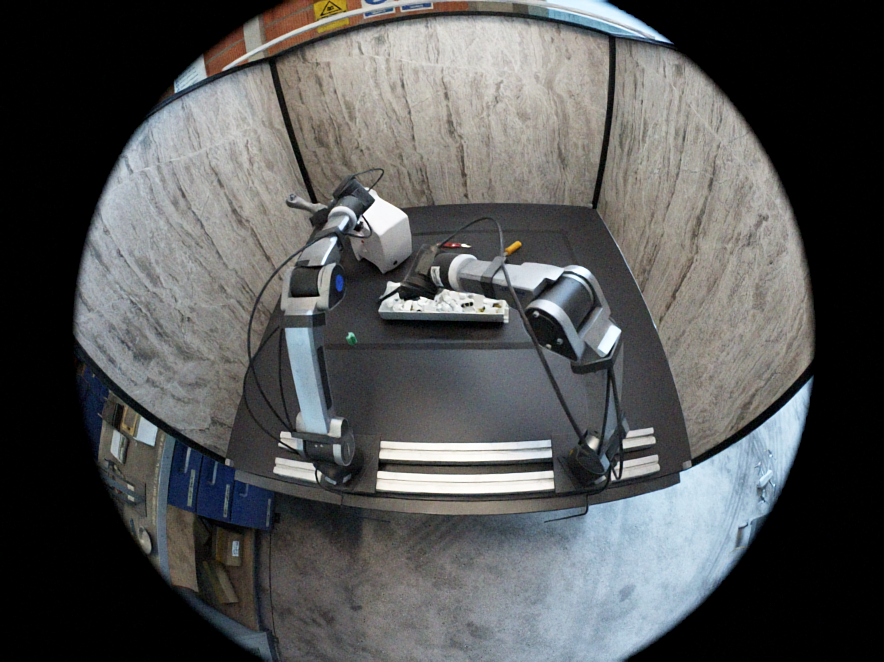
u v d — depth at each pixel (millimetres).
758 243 314
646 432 582
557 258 991
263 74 630
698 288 562
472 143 1008
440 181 1153
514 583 1042
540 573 1055
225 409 698
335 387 776
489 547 1168
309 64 689
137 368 392
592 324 330
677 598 725
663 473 549
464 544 1188
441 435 681
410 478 590
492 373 763
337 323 904
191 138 447
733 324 433
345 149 1022
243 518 967
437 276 463
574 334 314
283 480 629
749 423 341
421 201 1235
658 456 577
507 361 779
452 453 622
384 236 867
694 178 484
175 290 519
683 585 769
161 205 422
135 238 360
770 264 287
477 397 729
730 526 870
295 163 1018
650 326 796
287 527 1247
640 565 957
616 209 978
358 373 796
